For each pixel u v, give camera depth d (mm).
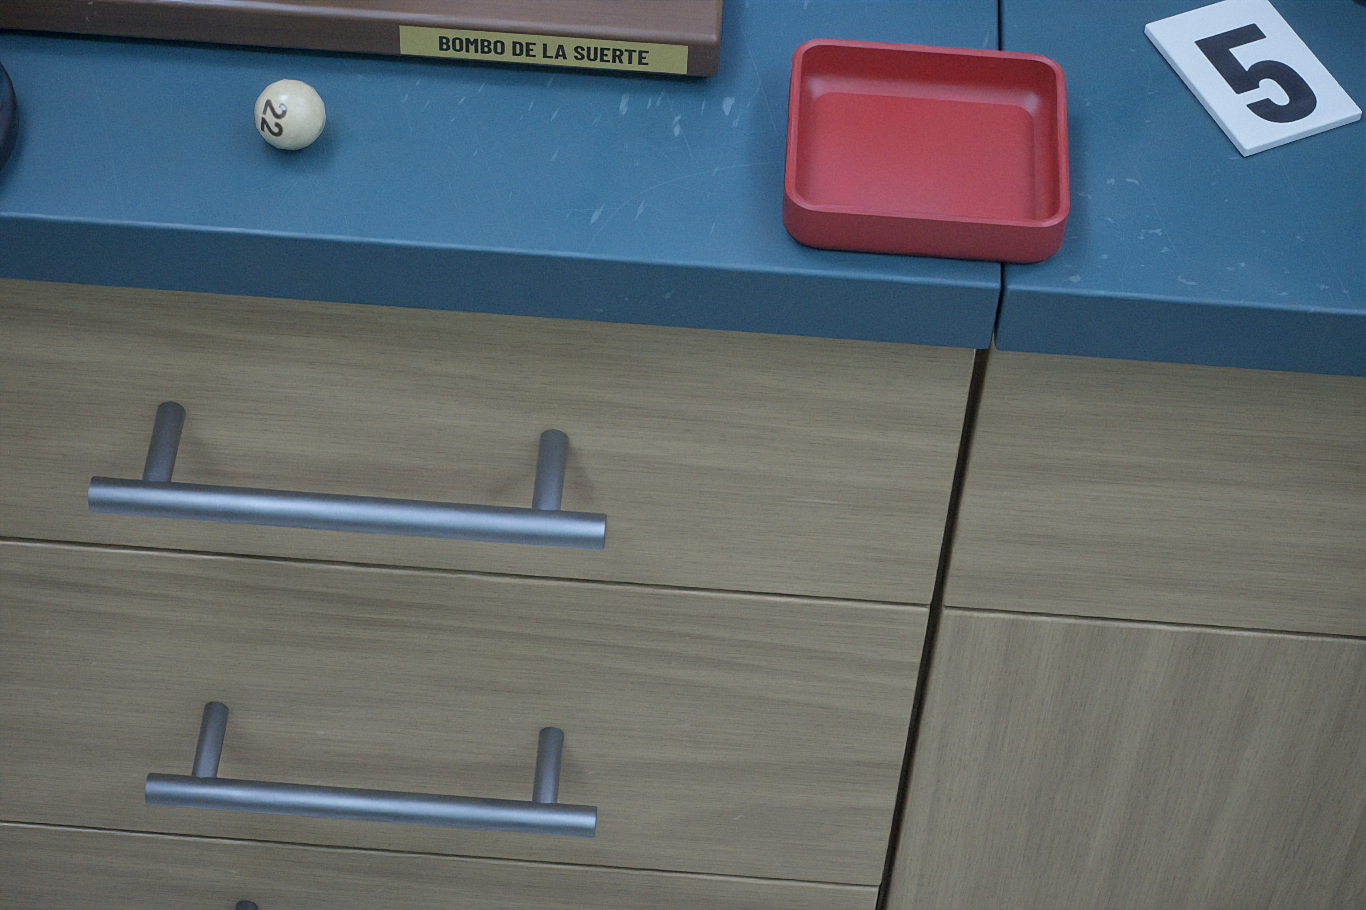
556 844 1171
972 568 1013
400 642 1068
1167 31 940
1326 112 919
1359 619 1022
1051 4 952
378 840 1177
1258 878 1159
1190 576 1009
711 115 913
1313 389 929
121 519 1021
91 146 893
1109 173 904
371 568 1036
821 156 898
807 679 1071
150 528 1024
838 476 978
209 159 892
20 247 884
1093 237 886
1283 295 874
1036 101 915
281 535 1022
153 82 912
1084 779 1111
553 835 1165
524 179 892
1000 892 1179
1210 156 911
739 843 1162
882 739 1098
